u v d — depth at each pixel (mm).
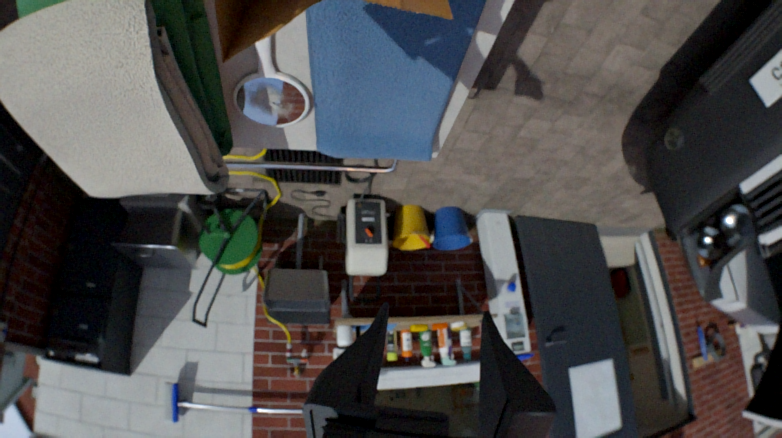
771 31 647
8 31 225
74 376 1796
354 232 2206
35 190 1544
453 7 356
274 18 159
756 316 1035
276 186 2183
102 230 1946
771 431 2335
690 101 1045
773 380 812
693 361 2630
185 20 327
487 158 2045
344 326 1994
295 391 2101
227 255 2022
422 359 2337
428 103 500
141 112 328
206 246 2021
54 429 1590
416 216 2481
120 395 1833
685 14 1062
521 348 2225
